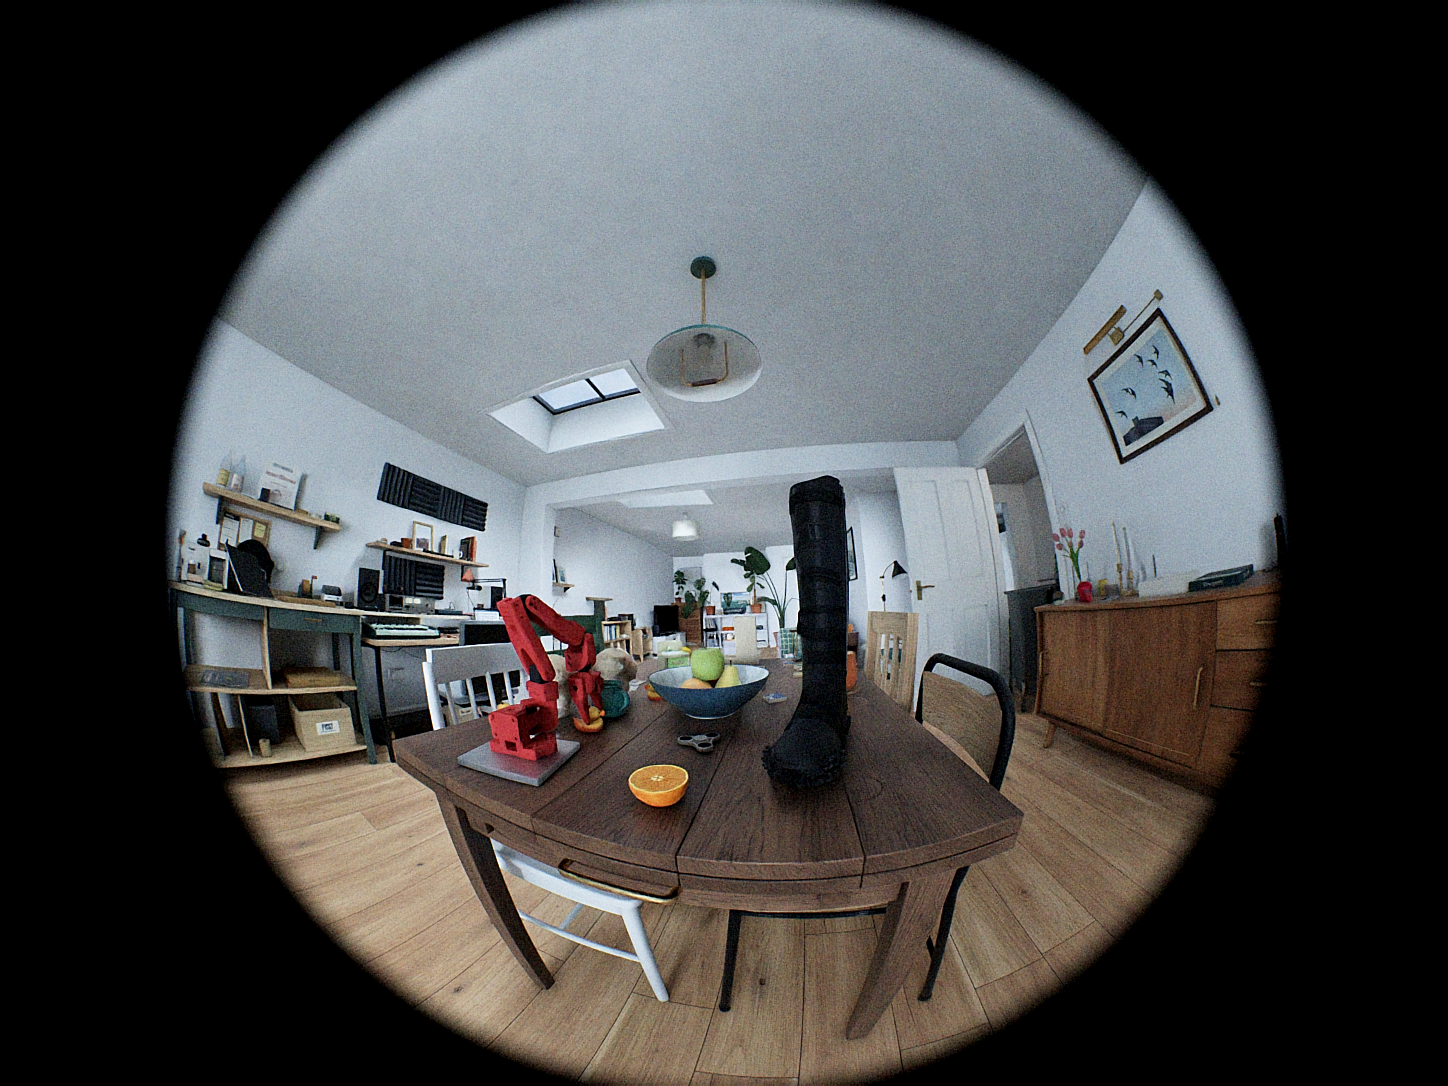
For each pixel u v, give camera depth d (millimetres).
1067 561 1349
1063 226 473
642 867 214
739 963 378
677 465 3109
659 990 252
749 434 2693
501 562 2975
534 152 457
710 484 3095
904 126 390
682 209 833
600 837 229
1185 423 378
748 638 1273
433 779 268
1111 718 609
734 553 8118
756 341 1624
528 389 1801
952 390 1927
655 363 1001
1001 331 1264
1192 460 385
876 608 3714
